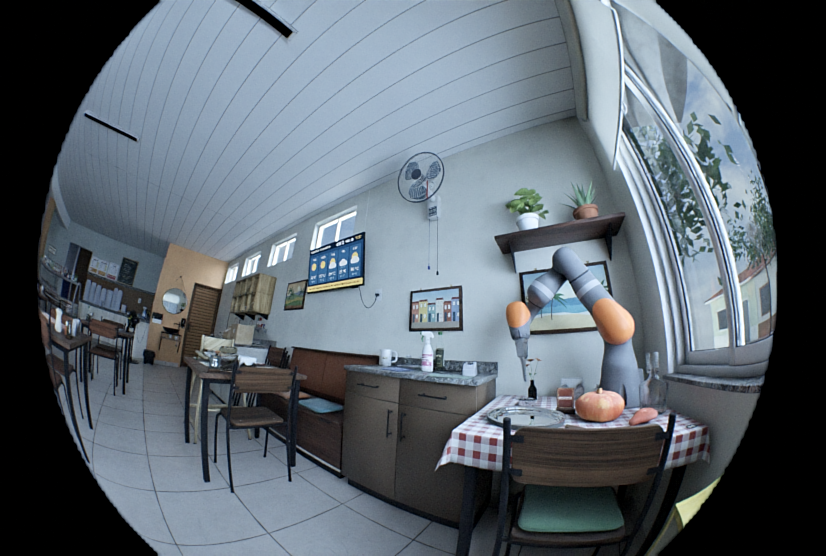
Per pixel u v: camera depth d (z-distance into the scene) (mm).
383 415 1313
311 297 2816
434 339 1757
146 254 4846
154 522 342
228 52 1070
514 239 1404
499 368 1439
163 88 1124
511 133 1848
